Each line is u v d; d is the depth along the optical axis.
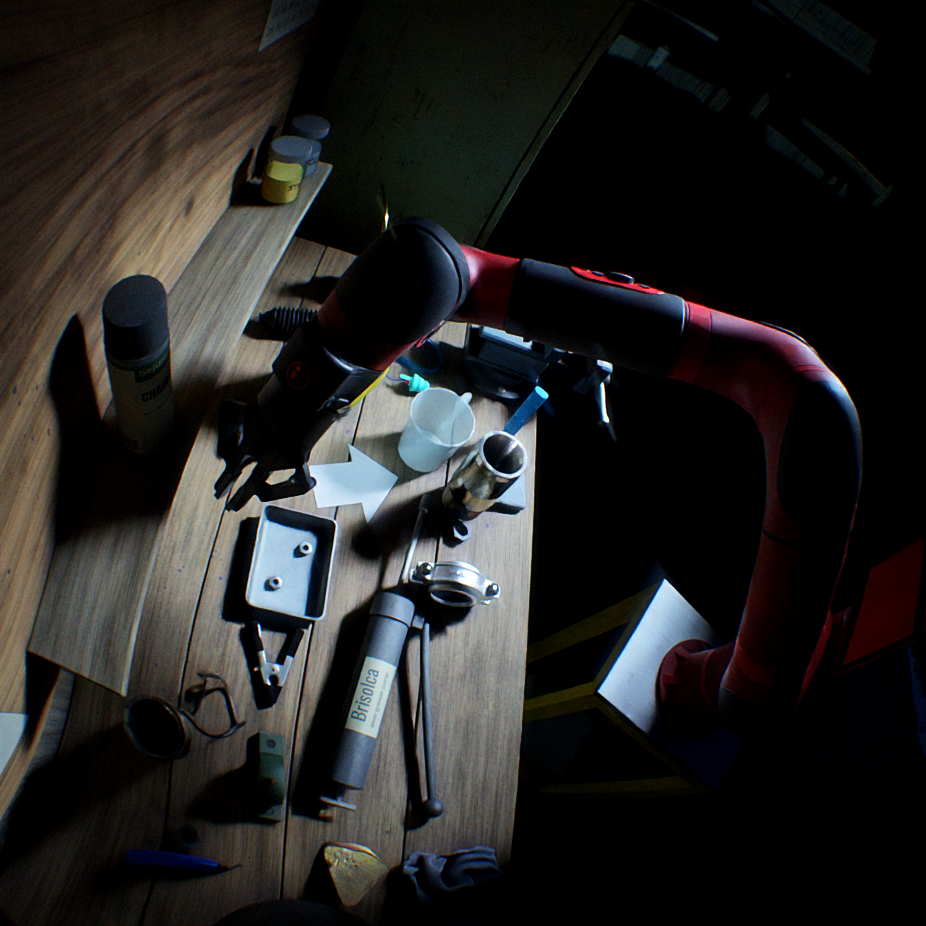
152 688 0.572
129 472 0.499
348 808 0.579
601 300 0.560
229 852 0.493
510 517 0.936
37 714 0.385
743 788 1.807
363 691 0.650
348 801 0.607
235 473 0.550
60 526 0.432
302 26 0.584
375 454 0.892
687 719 0.931
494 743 0.729
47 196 0.247
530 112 0.906
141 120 0.324
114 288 0.366
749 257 2.934
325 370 0.446
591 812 1.564
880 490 1.924
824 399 0.422
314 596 0.735
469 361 1.054
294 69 0.686
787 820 1.784
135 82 0.284
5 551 0.307
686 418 2.775
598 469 2.337
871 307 2.682
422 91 0.880
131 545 0.466
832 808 1.902
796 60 1.503
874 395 2.337
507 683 0.786
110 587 0.435
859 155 1.825
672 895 1.447
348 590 0.764
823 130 1.729
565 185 2.456
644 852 1.527
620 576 2.107
